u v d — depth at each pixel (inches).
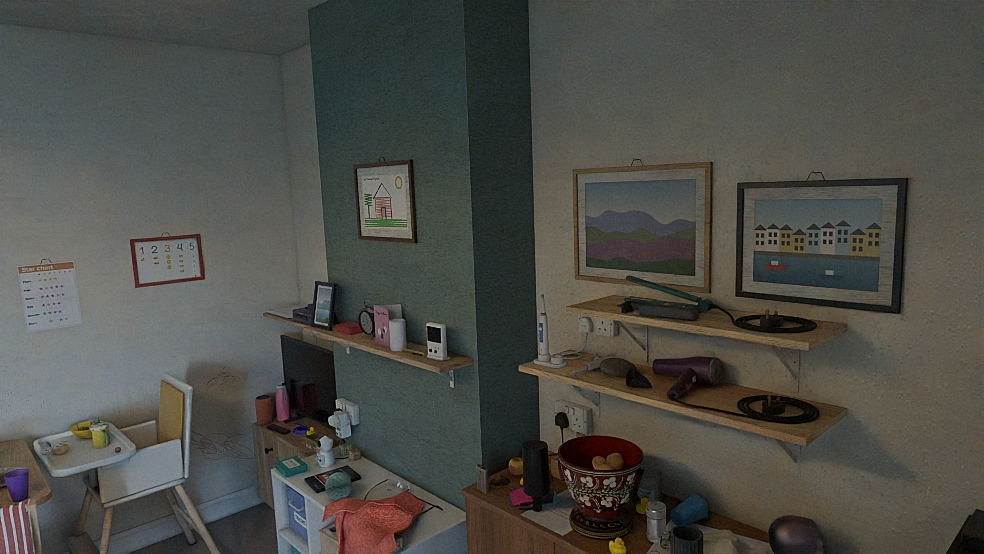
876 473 61.32
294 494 104.96
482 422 86.56
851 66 58.51
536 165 88.62
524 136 87.56
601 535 69.14
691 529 61.69
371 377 105.88
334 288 105.42
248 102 136.60
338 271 109.54
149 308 126.62
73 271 117.16
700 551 59.75
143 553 126.82
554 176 86.46
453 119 82.43
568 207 85.34
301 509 102.26
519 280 89.22
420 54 85.71
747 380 69.78
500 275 86.60
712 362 69.28
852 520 63.50
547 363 80.25
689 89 70.48
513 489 81.46
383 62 92.17
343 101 101.46
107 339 122.02
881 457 60.81
